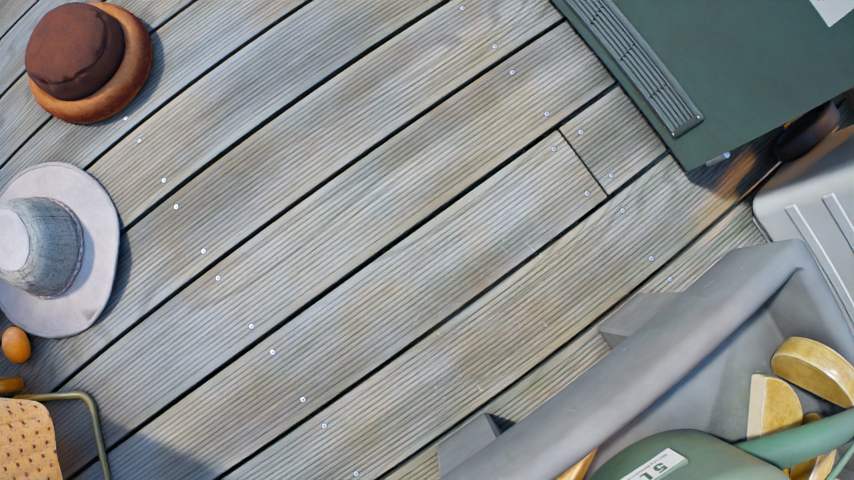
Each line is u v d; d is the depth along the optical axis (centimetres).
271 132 92.4
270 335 91.6
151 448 86.9
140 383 88.1
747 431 57.3
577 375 87.8
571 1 84.6
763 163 91.3
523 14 94.3
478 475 52.6
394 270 89.8
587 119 92.2
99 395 87.8
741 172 91.1
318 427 87.3
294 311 89.3
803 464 50.1
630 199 90.7
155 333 88.9
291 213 90.9
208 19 94.8
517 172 91.3
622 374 51.7
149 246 90.6
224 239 90.6
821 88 49.2
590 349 88.2
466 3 94.6
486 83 92.9
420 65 93.4
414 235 90.4
